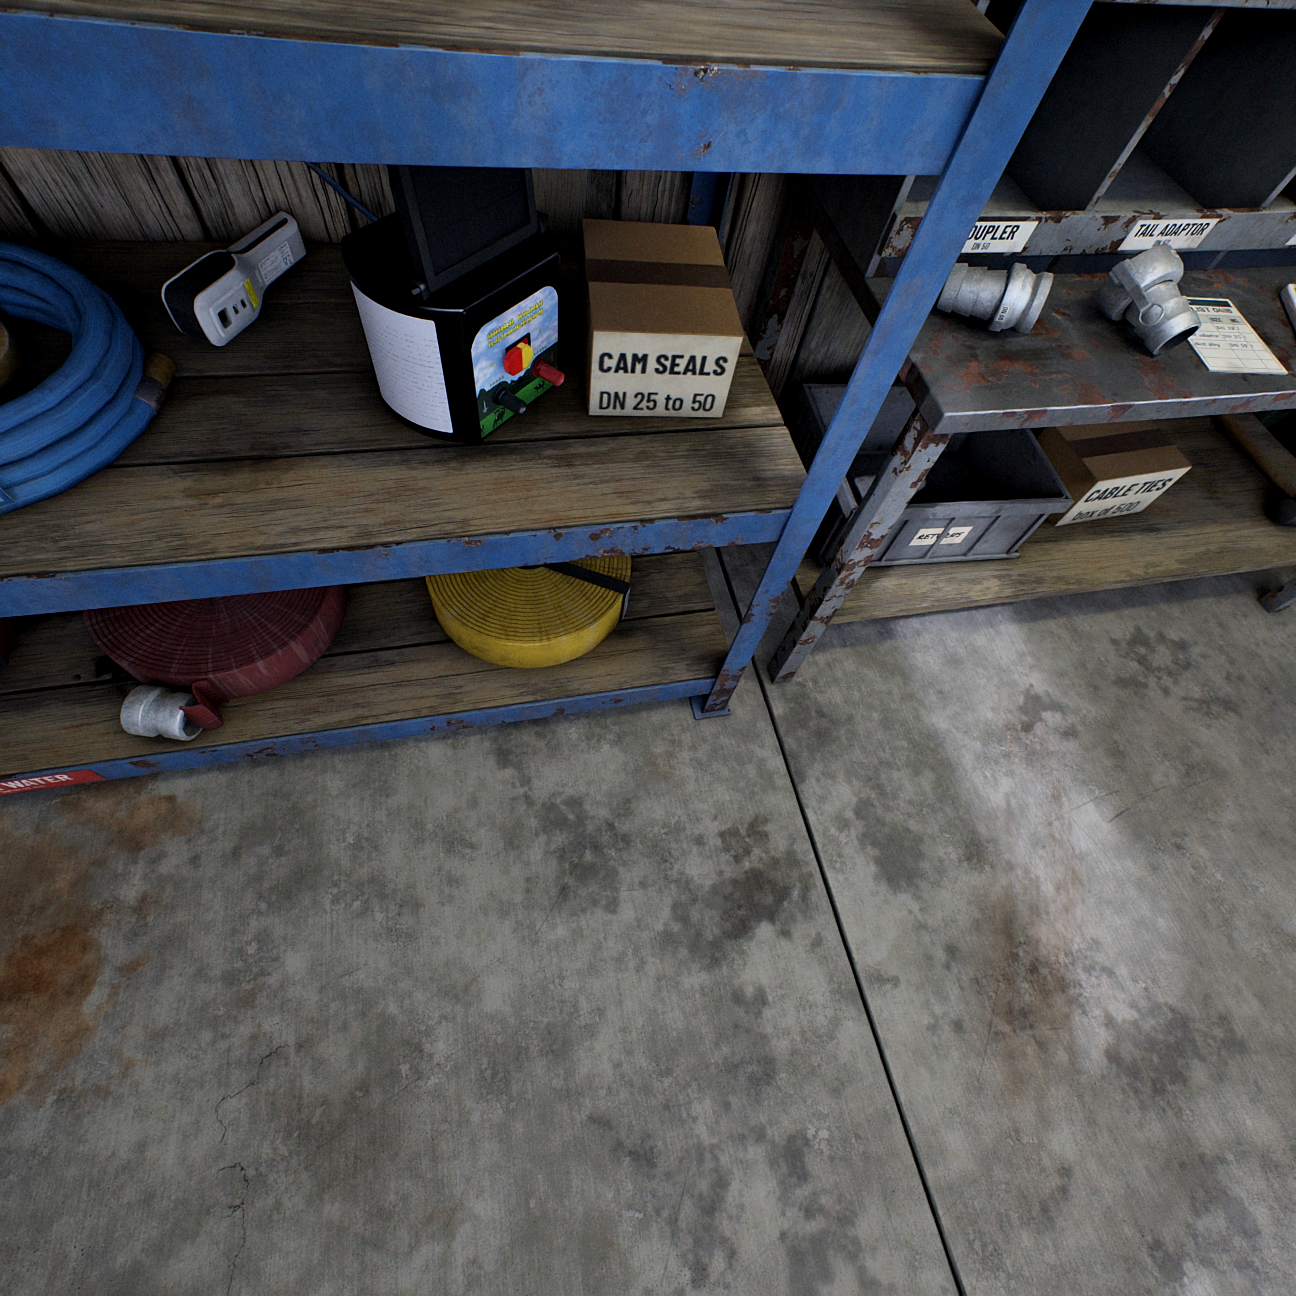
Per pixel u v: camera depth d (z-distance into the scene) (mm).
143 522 683
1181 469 1280
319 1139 912
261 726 1039
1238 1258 976
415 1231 879
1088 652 1482
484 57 375
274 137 387
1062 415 774
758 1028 1041
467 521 732
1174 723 1416
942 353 785
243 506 707
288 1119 919
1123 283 798
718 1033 1031
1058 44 428
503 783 1184
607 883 1121
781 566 893
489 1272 868
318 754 1169
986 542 1218
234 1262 847
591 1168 931
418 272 633
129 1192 867
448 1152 921
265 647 1017
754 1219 926
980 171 485
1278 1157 1044
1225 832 1304
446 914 1068
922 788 1274
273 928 1029
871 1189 958
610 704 1178
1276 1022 1141
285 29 355
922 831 1231
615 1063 996
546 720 1252
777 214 1071
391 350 696
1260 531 1406
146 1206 863
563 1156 934
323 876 1074
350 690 1086
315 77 368
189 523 688
